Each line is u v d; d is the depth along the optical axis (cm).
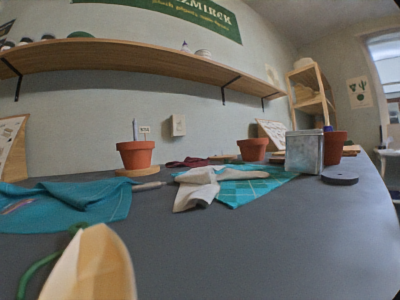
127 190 19.8
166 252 7.9
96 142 51.2
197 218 12.4
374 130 101.1
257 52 111.7
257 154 47.1
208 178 21.2
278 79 129.5
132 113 58.9
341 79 133.2
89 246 6.0
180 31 71.0
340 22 91.6
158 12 63.2
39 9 25.4
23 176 29.4
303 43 167.6
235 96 92.4
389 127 75.3
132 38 57.1
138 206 15.8
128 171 35.9
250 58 104.8
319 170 20.3
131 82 58.3
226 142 87.1
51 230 8.1
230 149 88.8
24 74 31.1
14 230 5.7
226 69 63.6
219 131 84.2
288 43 165.4
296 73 121.3
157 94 64.7
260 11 121.7
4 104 26.9
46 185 16.0
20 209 8.6
